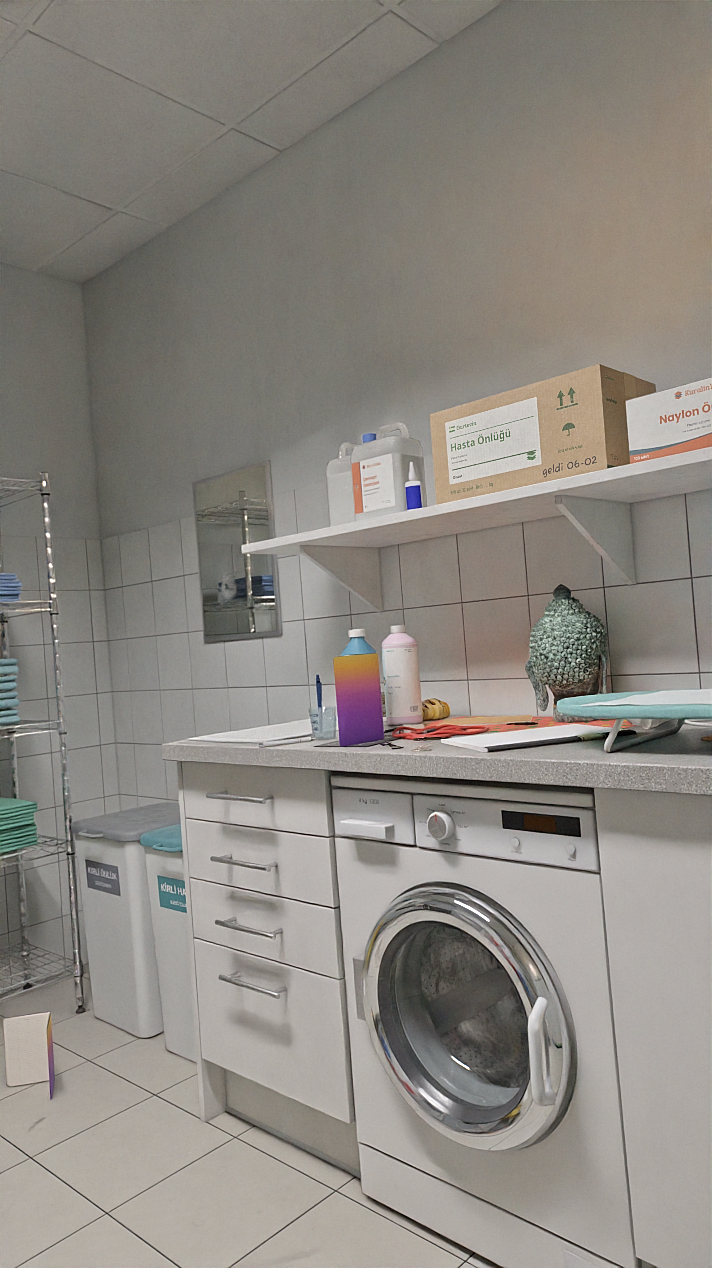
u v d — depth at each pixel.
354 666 1.804
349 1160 1.909
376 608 2.462
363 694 1.816
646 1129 1.363
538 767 1.417
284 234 2.696
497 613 2.214
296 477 2.707
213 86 2.359
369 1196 1.824
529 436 1.766
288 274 2.692
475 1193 1.608
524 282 2.127
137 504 3.313
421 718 2.160
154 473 3.227
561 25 2.037
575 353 2.042
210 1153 2.023
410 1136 1.710
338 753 1.730
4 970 3.121
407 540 2.356
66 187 2.797
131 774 3.414
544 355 2.097
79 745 3.372
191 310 3.031
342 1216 1.769
